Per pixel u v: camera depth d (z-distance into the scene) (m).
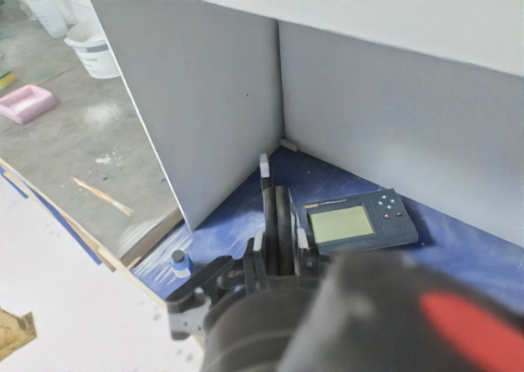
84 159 0.886
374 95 0.653
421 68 0.565
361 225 0.679
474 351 0.053
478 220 0.687
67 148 0.922
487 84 0.519
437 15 0.181
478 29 0.174
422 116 0.619
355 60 0.631
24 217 1.978
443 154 0.641
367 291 0.059
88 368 1.406
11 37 1.421
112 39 0.443
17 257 1.799
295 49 0.700
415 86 0.591
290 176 0.840
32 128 0.996
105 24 0.429
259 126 0.800
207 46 0.576
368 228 0.673
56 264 1.749
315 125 0.802
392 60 0.587
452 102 0.569
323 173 0.838
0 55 1.286
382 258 0.078
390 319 0.053
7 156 0.920
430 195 0.722
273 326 0.123
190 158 0.654
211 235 0.745
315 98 0.749
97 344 1.466
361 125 0.718
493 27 0.170
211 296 0.211
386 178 0.769
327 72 0.686
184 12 0.513
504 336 0.063
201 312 0.188
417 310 0.059
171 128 0.585
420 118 0.624
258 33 0.666
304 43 0.677
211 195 0.758
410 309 0.059
